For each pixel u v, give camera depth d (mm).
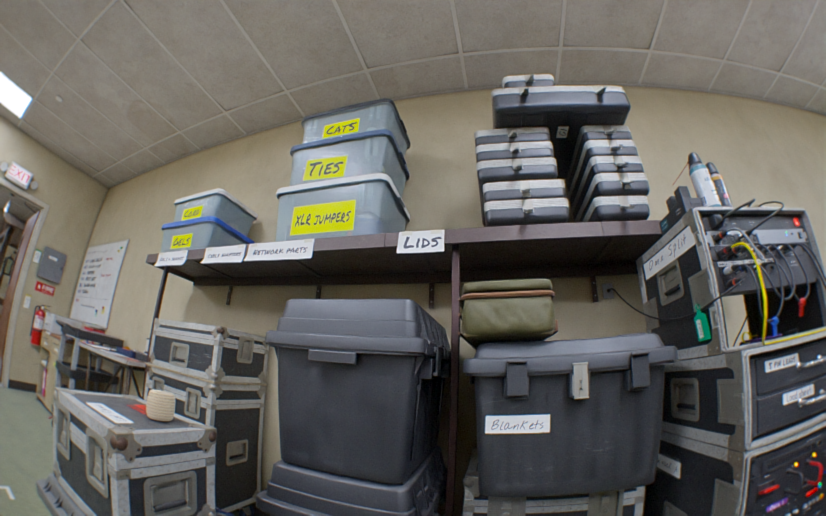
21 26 791
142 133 2206
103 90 1645
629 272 1321
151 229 2357
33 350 1896
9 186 1656
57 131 1901
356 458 716
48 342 1783
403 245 1175
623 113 1037
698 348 651
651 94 1640
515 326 749
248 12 1362
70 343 1734
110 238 2578
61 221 2368
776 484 308
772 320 449
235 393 1325
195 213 1633
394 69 1829
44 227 2146
